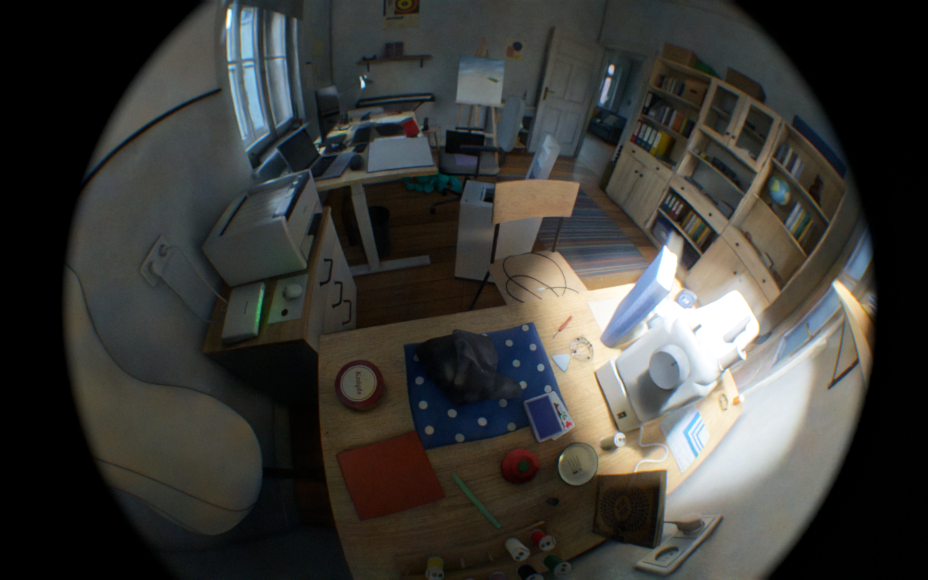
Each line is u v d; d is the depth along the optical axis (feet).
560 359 1.704
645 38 3.833
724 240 4.344
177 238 1.285
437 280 5.268
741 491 0.491
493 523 1.033
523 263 3.663
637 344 1.222
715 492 0.705
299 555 1.166
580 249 6.395
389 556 0.857
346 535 0.892
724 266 4.514
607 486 1.080
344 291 3.699
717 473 0.890
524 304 1.986
